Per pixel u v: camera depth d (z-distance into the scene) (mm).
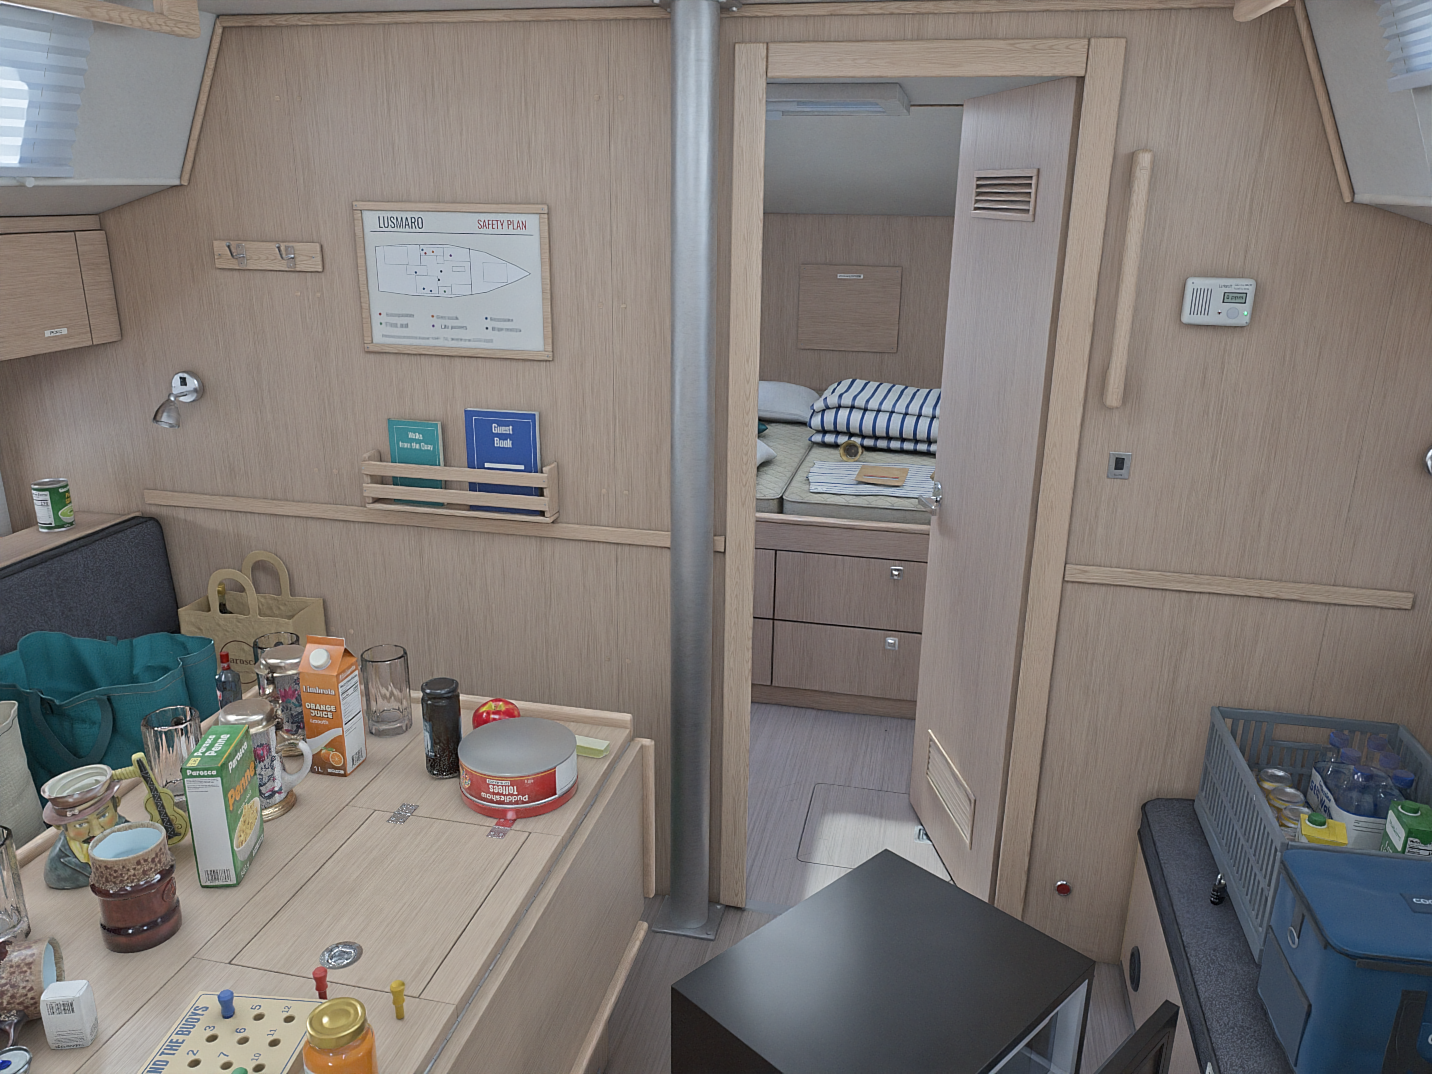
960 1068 1572
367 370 2388
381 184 2253
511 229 2217
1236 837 1919
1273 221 1915
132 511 2640
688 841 2437
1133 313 1964
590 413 2304
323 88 2219
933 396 4121
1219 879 1976
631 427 2293
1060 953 1814
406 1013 1269
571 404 2307
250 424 2494
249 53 2231
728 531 2302
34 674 2178
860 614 3448
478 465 2352
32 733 2047
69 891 1480
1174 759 2250
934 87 2879
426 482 2402
